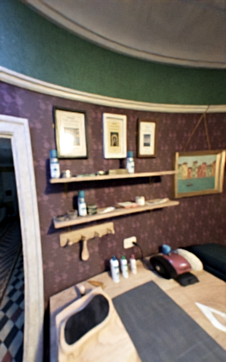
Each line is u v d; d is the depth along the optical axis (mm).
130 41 855
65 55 739
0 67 611
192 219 1275
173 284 834
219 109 1236
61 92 724
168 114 1070
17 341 1294
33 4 669
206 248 1071
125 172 807
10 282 1874
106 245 928
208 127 1245
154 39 906
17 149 648
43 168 723
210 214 1355
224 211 1417
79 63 770
